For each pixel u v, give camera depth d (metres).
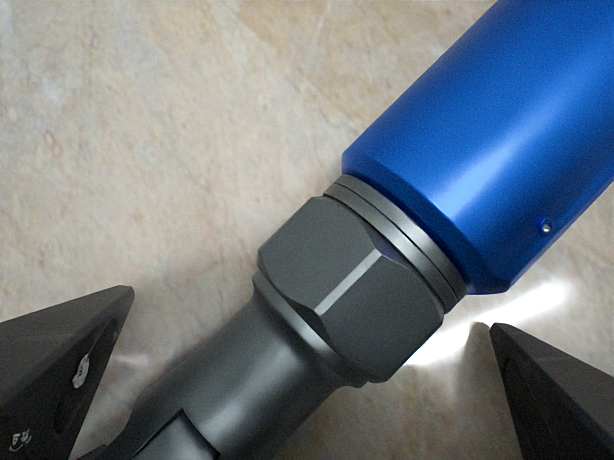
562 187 0.081
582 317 0.111
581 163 0.081
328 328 0.078
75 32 0.140
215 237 0.124
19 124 0.136
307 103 0.128
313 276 0.080
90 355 0.085
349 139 0.125
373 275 0.078
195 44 0.135
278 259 0.086
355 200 0.084
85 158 0.132
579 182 0.082
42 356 0.070
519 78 0.079
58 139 0.134
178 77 0.133
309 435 0.113
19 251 0.129
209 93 0.131
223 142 0.128
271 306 0.084
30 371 0.066
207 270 0.123
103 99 0.135
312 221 0.087
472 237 0.077
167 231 0.126
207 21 0.135
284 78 0.130
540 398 0.081
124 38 0.137
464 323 0.114
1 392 0.060
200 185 0.127
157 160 0.130
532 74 0.079
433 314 0.083
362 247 0.079
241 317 0.090
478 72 0.082
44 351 0.072
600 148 0.081
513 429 0.109
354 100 0.127
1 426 0.060
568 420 0.072
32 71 0.139
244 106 0.130
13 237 0.130
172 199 0.127
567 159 0.079
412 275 0.080
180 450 0.083
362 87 0.127
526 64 0.079
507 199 0.078
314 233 0.085
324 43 0.130
